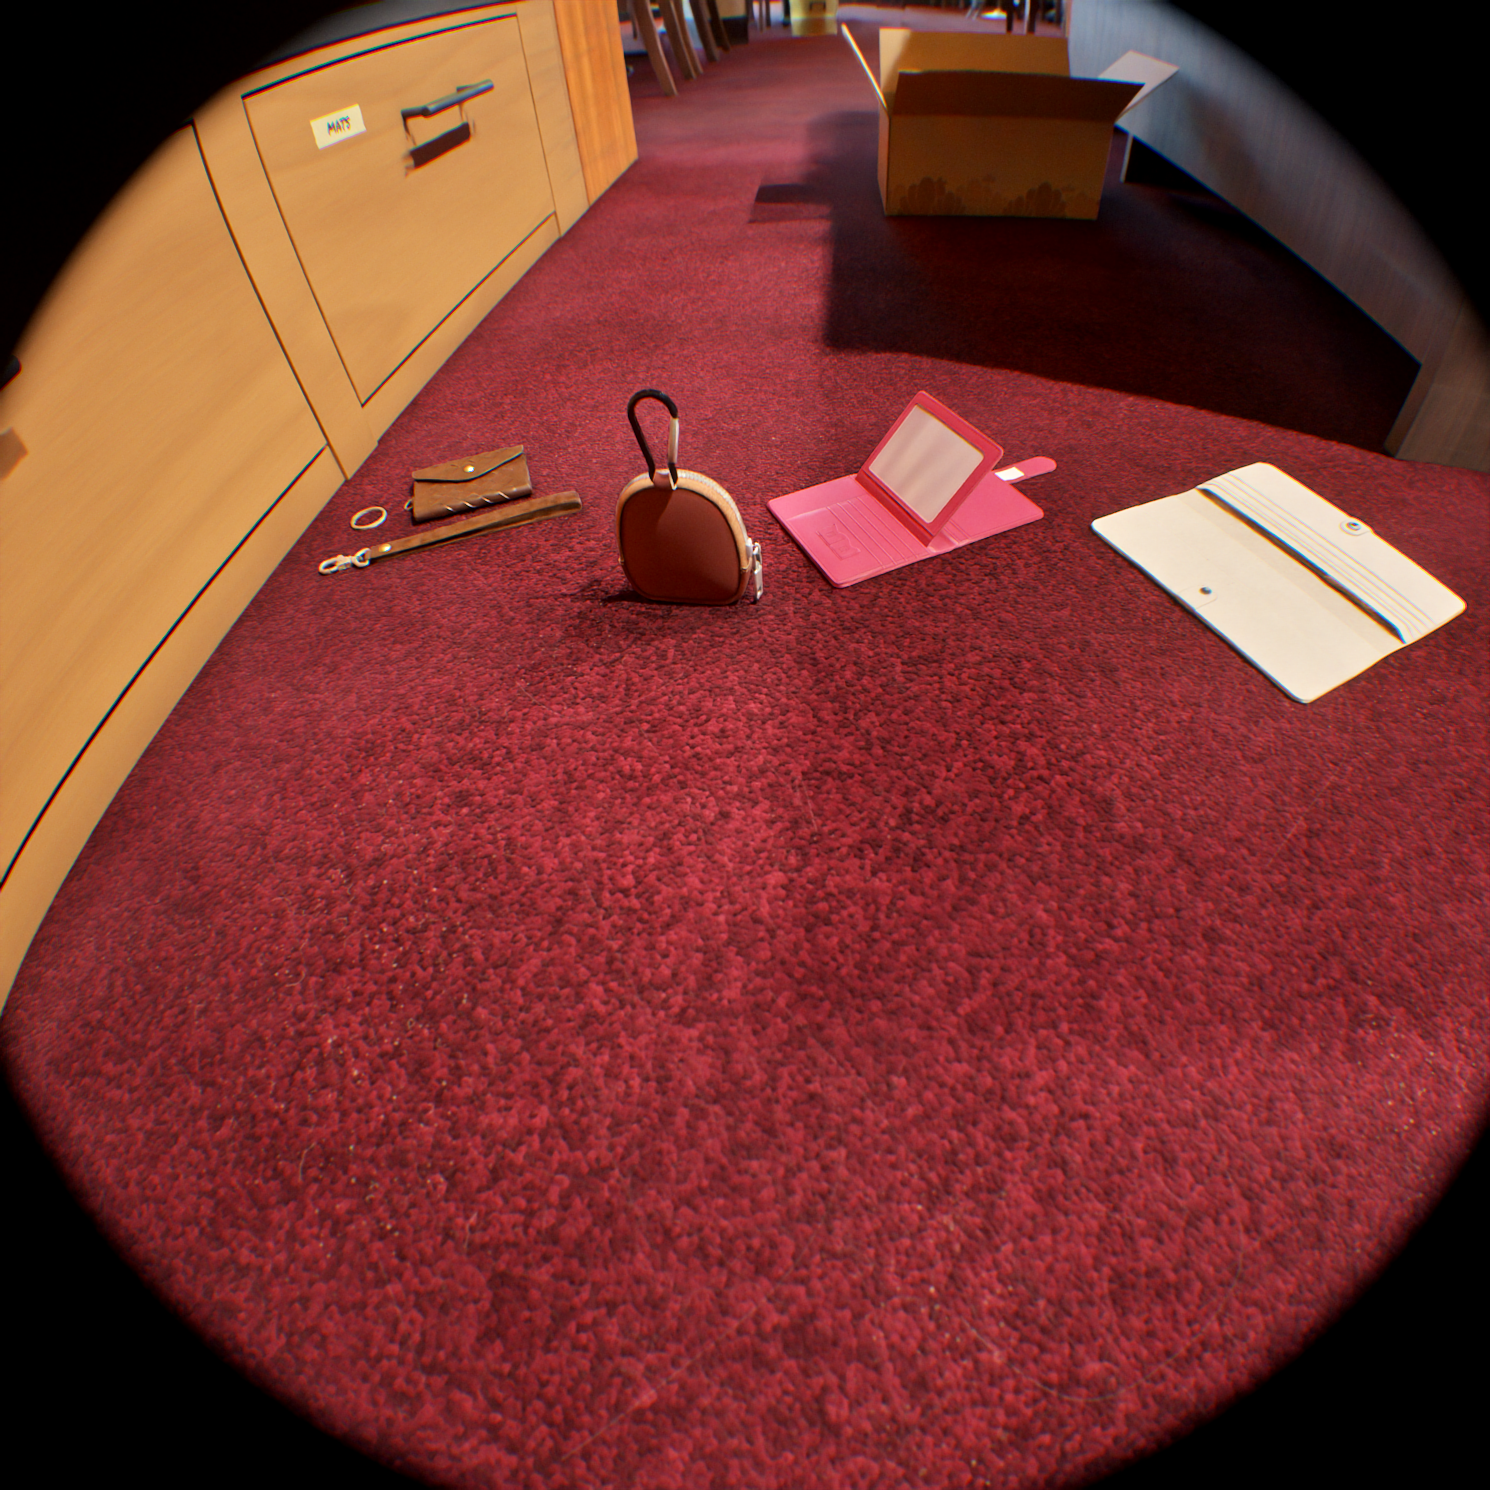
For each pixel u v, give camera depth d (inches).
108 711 15.28
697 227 39.68
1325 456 21.74
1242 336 27.72
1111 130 34.38
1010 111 33.97
